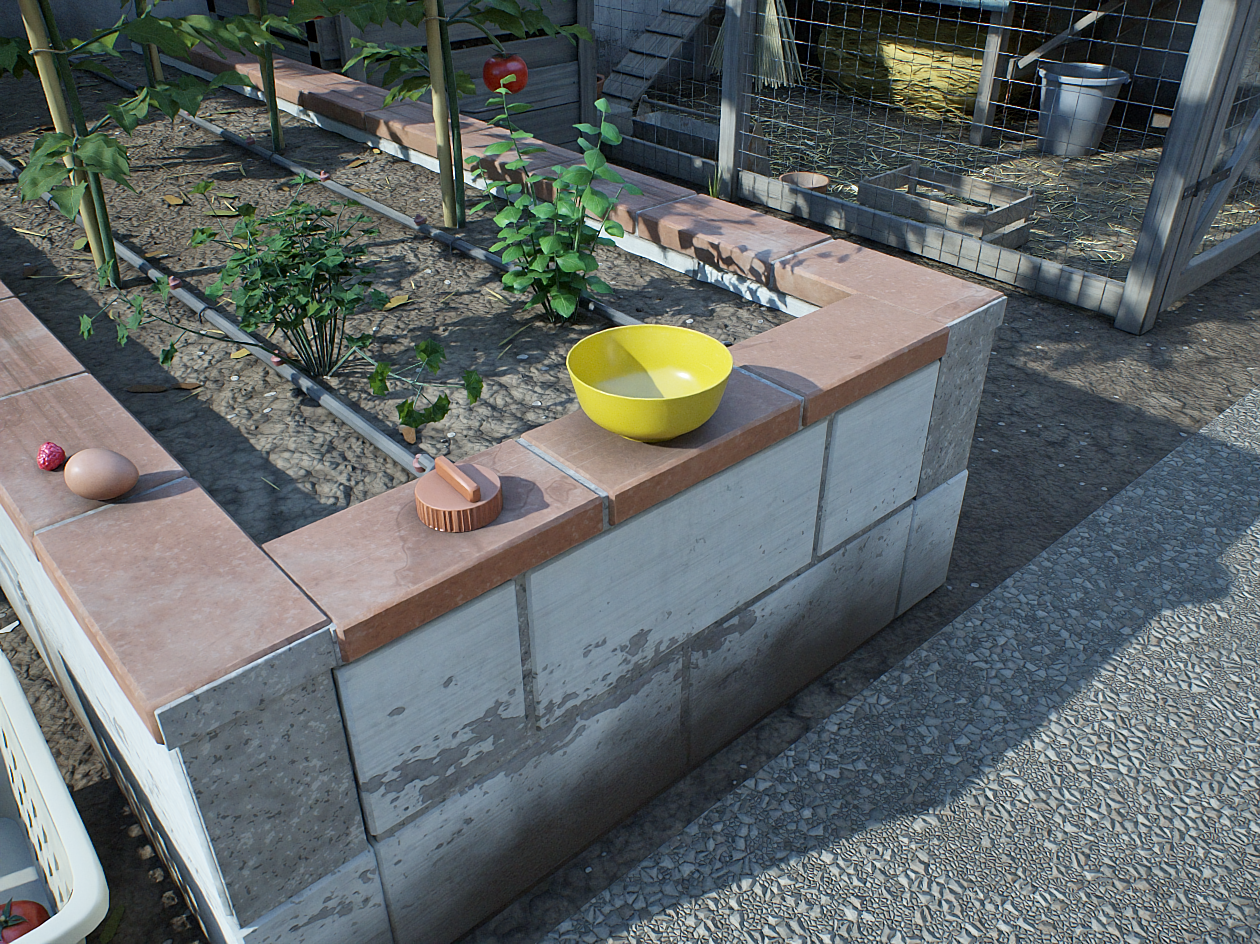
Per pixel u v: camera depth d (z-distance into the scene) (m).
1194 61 1.868
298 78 2.210
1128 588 1.439
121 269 1.461
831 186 2.980
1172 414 1.855
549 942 0.989
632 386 0.988
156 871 1.056
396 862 0.878
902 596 1.361
